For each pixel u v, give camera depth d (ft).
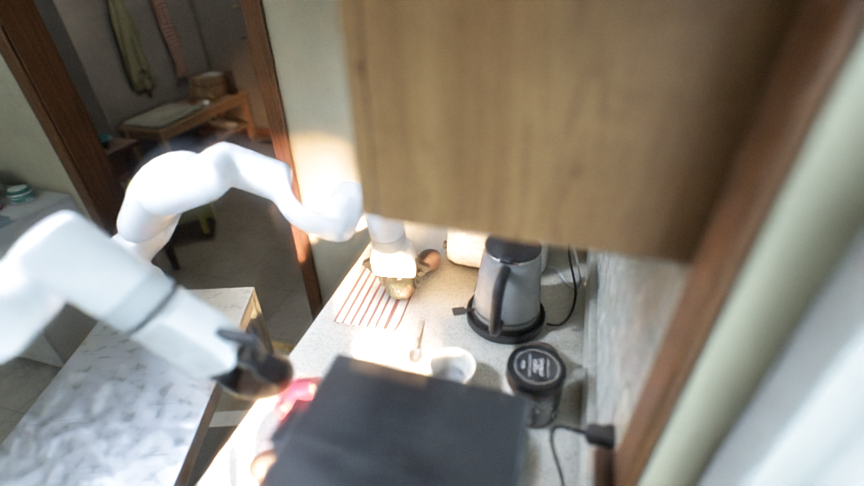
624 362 2.072
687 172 1.171
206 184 2.793
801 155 0.878
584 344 3.250
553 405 2.657
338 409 1.657
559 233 1.378
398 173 1.420
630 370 1.932
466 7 1.099
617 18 1.025
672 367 1.276
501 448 1.525
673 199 1.220
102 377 3.678
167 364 3.778
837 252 0.951
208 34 13.136
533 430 2.755
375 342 3.362
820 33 0.793
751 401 1.236
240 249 9.404
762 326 1.097
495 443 1.540
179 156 3.196
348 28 1.214
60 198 6.103
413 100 1.271
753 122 1.002
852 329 0.893
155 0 11.473
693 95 1.068
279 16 3.974
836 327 0.939
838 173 0.868
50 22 9.829
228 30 12.888
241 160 2.962
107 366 3.770
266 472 1.467
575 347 3.297
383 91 1.281
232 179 2.926
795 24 0.889
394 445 1.538
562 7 1.043
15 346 1.405
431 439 1.555
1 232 5.505
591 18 1.039
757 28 0.966
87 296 1.553
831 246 0.947
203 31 13.128
